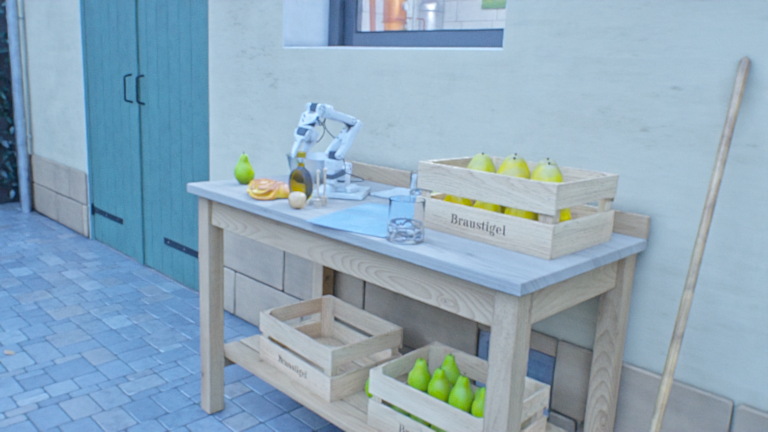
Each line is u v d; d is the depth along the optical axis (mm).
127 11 3664
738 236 1526
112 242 4197
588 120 1759
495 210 1561
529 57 1865
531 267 1346
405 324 2326
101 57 3986
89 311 3142
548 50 1820
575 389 1863
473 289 1378
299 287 2755
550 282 1321
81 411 2236
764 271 1495
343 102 2451
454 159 1731
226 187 2081
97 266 3843
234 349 2277
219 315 2209
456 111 2075
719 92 1519
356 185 2038
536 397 1701
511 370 1314
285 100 2705
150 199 3732
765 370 1518
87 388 2395
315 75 2549
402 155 2266
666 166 1625
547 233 1399
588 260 1431
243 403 2344
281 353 2114
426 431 1676
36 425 2138
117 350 2724
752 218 1500
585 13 1730
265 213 1818
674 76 1587
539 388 1737
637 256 1706
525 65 1877
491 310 1350
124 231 4043
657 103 1623
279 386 2040
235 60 2934
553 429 1853
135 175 3837
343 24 2792
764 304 1503
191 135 3313
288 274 2801
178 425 2179
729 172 1524
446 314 2182
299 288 2756
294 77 2644
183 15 3232
